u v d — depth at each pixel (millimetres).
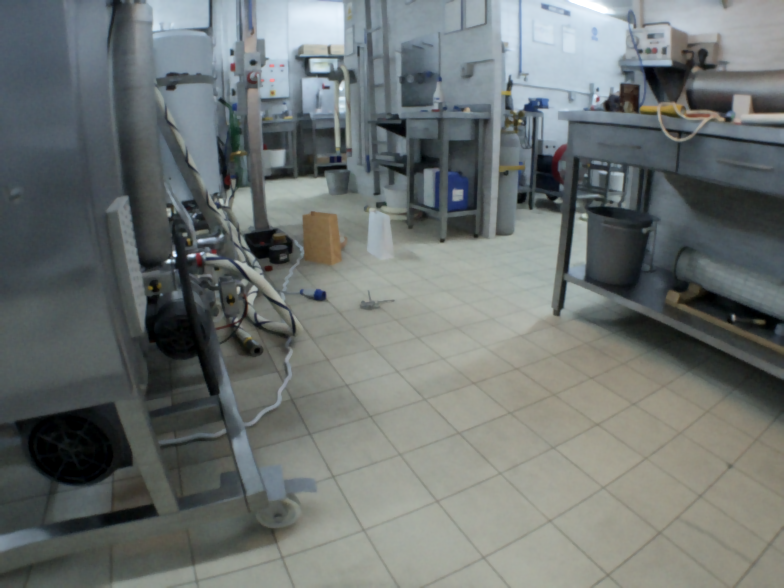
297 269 2470
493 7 2450
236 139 5495
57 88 391
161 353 1250
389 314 1891
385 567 779
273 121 5979
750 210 1412
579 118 1481
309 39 6275
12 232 416
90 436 700
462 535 847
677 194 1712
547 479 983
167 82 2087
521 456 1065
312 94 6386
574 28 4242
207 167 2390
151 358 1240
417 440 1141
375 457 1083
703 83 1280
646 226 1523
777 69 1086
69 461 692
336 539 844
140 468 626
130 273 634
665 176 1748
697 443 1032
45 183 419
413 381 1408
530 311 1895
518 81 4139
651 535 784
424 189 3091
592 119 1430
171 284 1085
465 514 901
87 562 719
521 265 2487
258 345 1555
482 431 1167
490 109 2726
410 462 1064
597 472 987
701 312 1327
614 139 1382
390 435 1163
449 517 895
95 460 717
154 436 644
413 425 1201
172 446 1096
